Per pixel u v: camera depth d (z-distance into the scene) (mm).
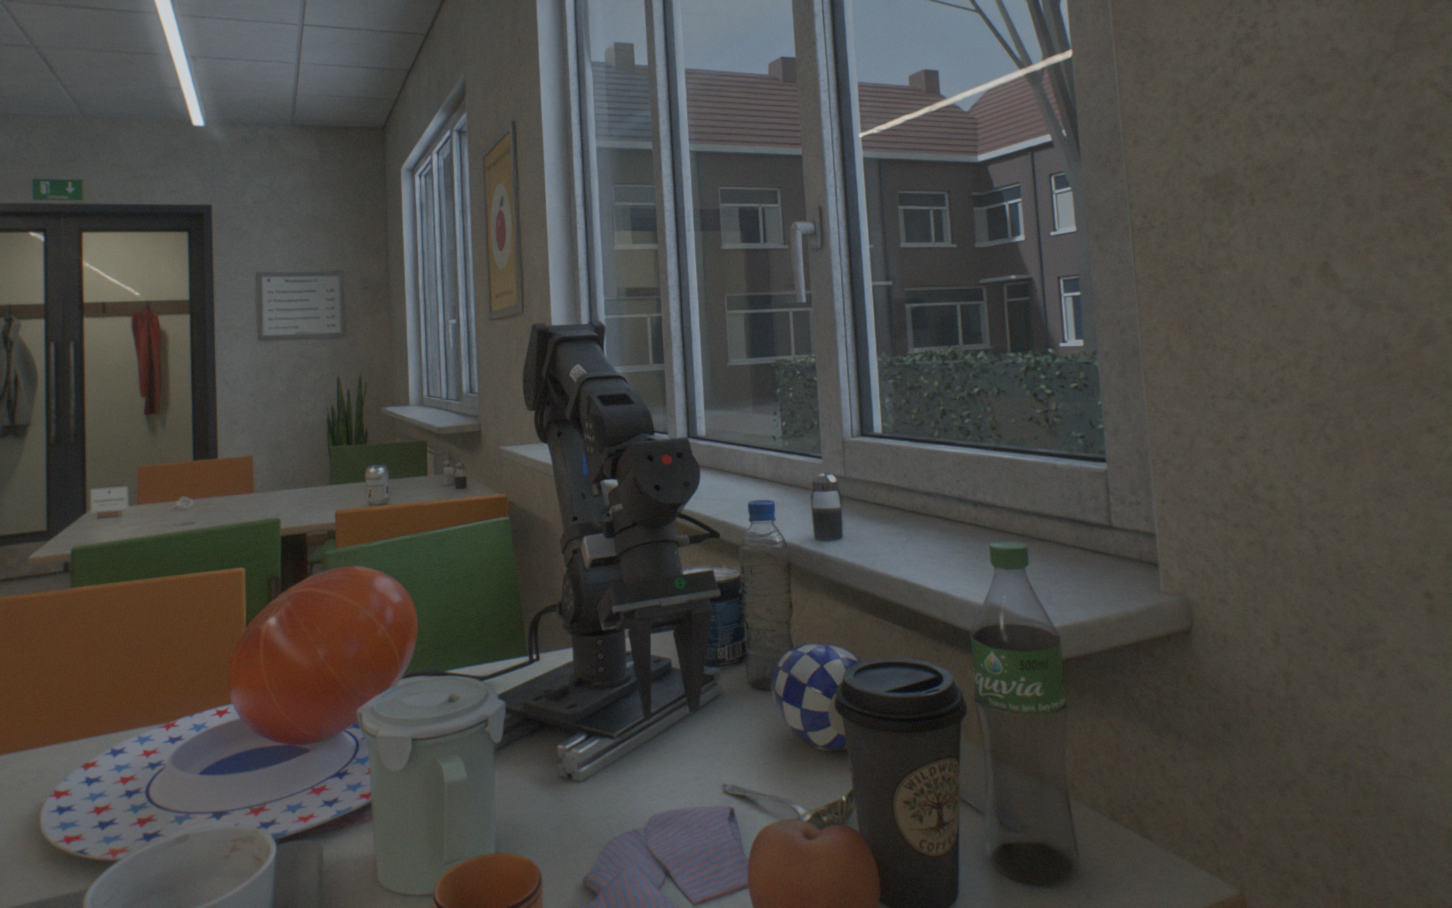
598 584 1004
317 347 6140
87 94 5271
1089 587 896
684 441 846
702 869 723
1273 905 785
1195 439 836
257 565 2023
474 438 3822
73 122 5694
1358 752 719
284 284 6082
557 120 2788
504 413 3319
